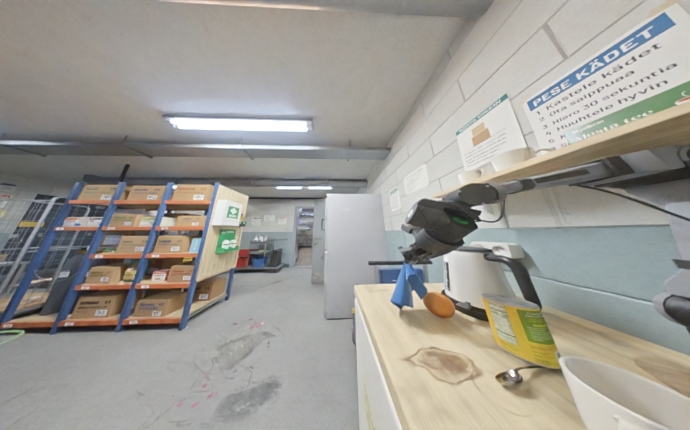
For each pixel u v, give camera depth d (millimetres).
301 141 1518
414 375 211
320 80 907
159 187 1670
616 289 306
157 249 1482
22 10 615
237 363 949
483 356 242
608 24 315
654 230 270
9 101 1039
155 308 1335
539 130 420
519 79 466
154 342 1135
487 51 562
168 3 599
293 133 1394
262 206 3912
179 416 678
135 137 1439
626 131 206
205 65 822
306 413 686
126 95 998
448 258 436
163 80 901
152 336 1201
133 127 1302
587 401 136
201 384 820
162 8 612
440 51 764
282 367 920
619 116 244
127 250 1465
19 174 2326
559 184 236
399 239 1304
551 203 397
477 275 372
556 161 288
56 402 736
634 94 287
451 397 183
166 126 1292
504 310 257
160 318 1295
